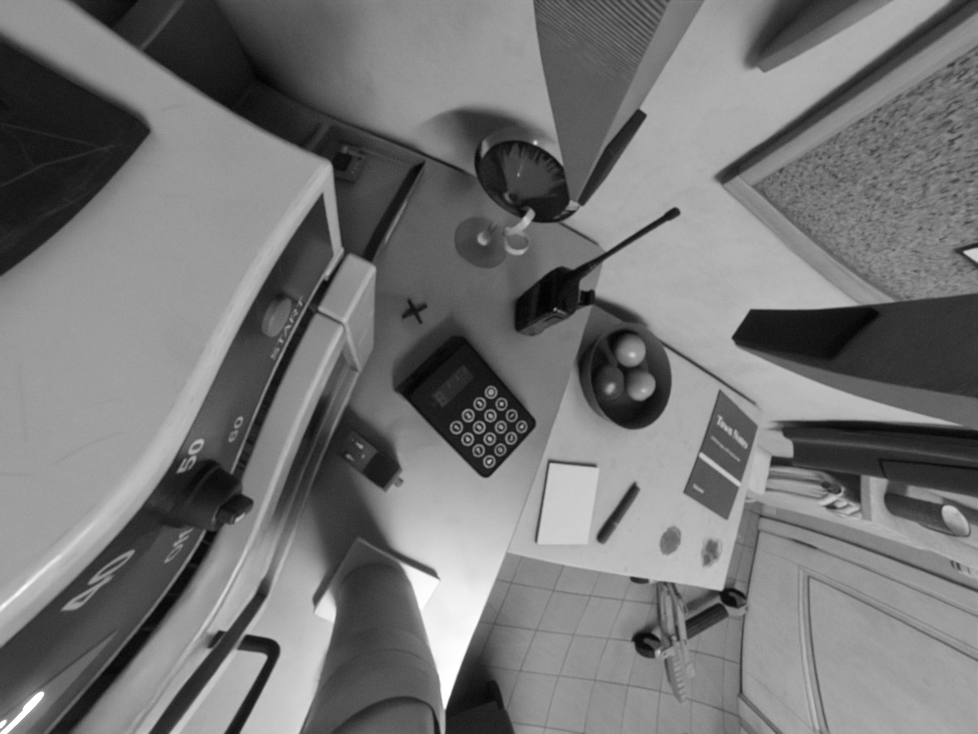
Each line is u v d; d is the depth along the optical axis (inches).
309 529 14.61
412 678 7.37
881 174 11.29
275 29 14.37
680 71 10.63
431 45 12.66
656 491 28.12
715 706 61.04
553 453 25.66
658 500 28.09
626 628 57.25
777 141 11.33
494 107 14.97
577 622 54.47
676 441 29.40
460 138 17.66
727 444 31.38
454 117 16.27
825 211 12.80
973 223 12.27
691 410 30.39
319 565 14.46
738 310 22.28
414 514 16.27
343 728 6.56
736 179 12.85
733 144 12.18
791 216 13.53
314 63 15.10
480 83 13.83
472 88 14.21
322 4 12.70
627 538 26.72
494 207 19.72
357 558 14.66
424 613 15.58
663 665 58.69
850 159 11.08
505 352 18.76
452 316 18.15
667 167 14.65
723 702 61.76
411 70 14.04
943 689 49.97
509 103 14.49
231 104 15.63
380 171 17.85
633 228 19.74
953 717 49.42
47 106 3.21
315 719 7.07
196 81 13.92
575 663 53.26
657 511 27.94
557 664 52.25
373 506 15.74
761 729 59.74
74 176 3.17
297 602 13.84
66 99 3.26
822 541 60.00
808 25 8.45
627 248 21.70
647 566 27.03
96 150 3.24
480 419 16.78
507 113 15.11
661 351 27.66
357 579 13.28
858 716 53.68
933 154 10.72
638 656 57.26
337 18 12.90
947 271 13.94
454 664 15.56
